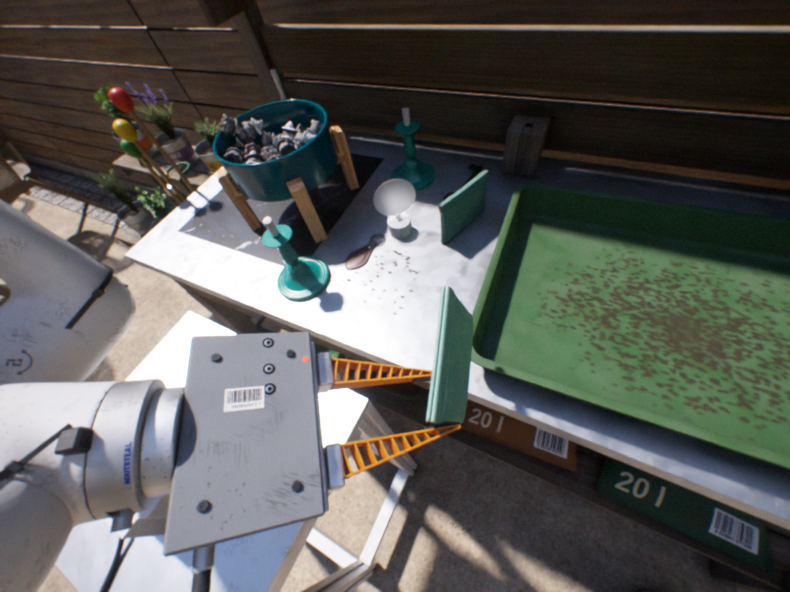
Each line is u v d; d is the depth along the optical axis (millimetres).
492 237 611
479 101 707
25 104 2065
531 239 591
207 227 741
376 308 558
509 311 516
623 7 614
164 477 183
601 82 589
